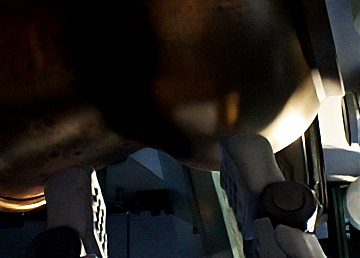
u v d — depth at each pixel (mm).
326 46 139
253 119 143
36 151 171
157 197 4156
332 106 422
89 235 112
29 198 211
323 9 133
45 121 163
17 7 155
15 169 177
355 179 656
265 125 146
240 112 139
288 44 134
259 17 128
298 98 145
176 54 130
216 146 149
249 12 127
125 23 132
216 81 133
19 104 159
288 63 136
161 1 127
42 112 161
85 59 152
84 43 150
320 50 140
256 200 114
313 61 143
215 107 137
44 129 164
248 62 131
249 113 141
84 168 126
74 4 150
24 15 155
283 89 139
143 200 4517
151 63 132
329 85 153
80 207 115
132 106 148
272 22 130
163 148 158
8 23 155
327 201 282
